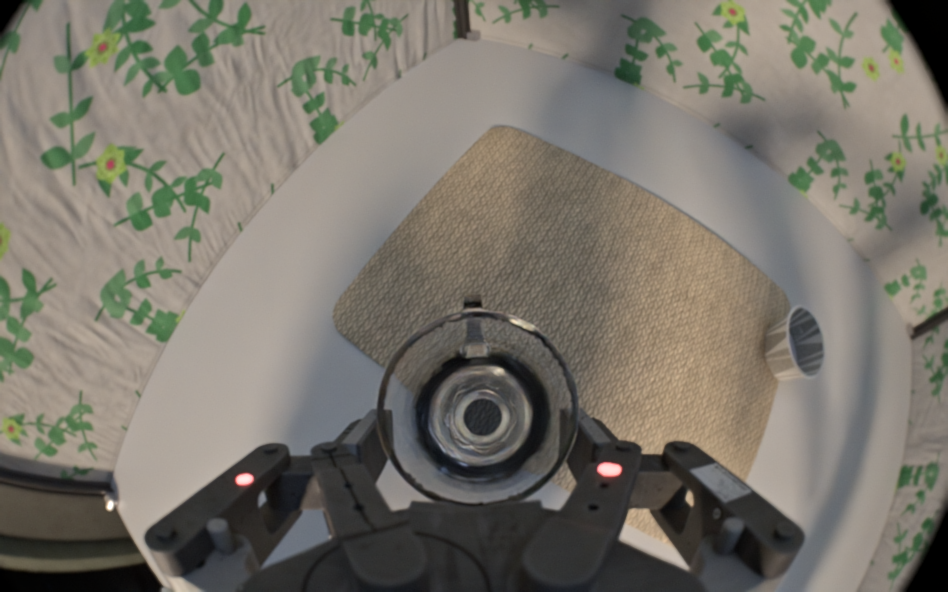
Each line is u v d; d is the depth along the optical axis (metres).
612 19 0.311
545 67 0.415
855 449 0.163
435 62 0.443
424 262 0.303
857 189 0.196
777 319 0.243
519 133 0.354
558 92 0.388
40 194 0.097
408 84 0.423
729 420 0.220
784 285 0.258
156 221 0.239
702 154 0.332
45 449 0.134
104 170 0.157
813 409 0.203
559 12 0.348
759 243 0.280
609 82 0.394
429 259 0.304
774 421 0.212
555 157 0.336
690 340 0.251
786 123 0.245
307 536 0.227
